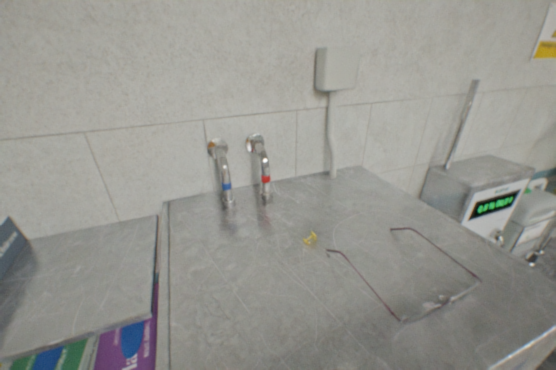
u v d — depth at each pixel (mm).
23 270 395
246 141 525
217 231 432
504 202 762
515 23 658
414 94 645
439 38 596
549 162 1049
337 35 507
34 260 414
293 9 457
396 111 639
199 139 495
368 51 547
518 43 693
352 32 515
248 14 436
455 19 588
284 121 543
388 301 304
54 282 373
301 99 542
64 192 452
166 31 406
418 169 772
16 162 407
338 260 367
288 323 282
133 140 454
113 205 493
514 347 255
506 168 752
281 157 580
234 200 496
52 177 435
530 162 994
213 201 521
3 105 376
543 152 994
